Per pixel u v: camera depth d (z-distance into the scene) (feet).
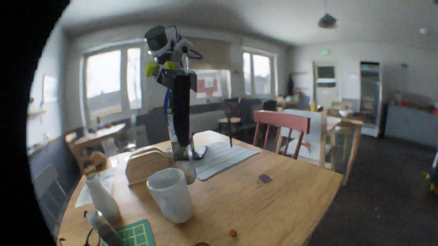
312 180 1.091
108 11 2.091
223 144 2.043
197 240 0.576
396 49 6.032
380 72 6.856
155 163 1.143
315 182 1.058
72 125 3.034
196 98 9.461
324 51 11.426
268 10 6.435
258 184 1.105
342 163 5.642
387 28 4.601
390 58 6.864
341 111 3.966
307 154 2.961
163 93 7.283
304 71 13.669
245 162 1.490
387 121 7.631
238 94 11.401
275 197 0.938
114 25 3.423
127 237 0.439
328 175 1.127
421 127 5.184
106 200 0.477
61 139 2.001
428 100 4.838
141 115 6.545
